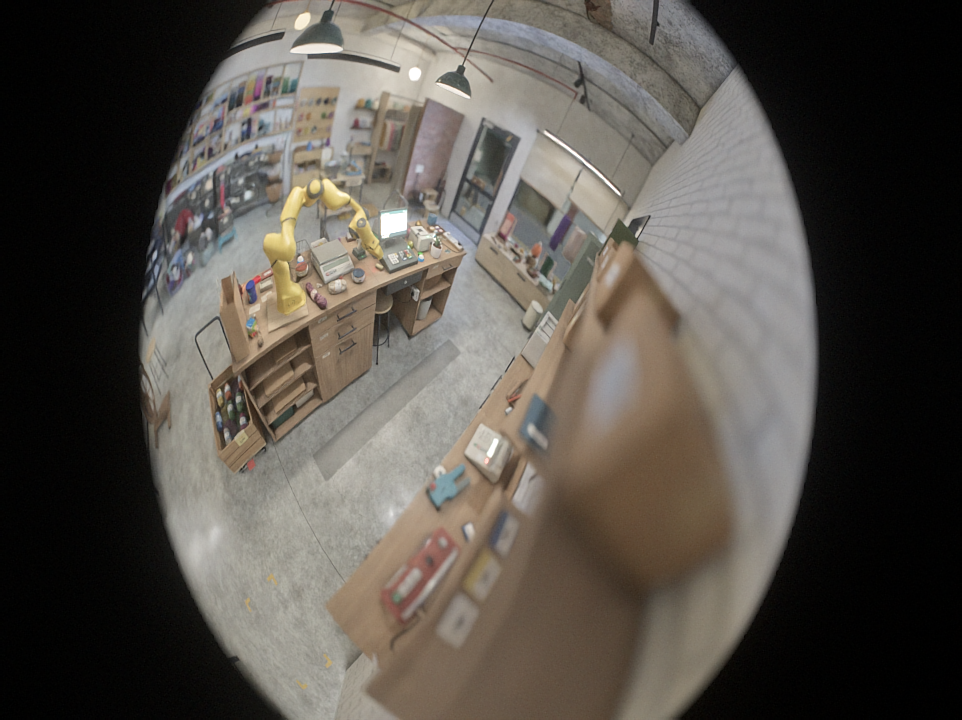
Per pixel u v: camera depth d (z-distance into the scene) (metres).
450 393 2.404
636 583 0.143
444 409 2.259
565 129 2.950
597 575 0.145
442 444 2.035
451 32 2.105
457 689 0.064
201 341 0.877
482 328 3.289
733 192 0.201
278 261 0.802
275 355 0.968
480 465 1.058
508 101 3.236
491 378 2.814
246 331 0.721
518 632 0.101
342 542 1.158
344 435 1.614
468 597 0.414
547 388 1.005
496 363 3.011
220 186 1.037
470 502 0.972
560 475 0.189
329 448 1.483
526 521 0.157
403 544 0.735
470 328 3.161
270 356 0.969
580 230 3.327
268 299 0.915
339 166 2.538
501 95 3.239
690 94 0.467
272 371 0.940
